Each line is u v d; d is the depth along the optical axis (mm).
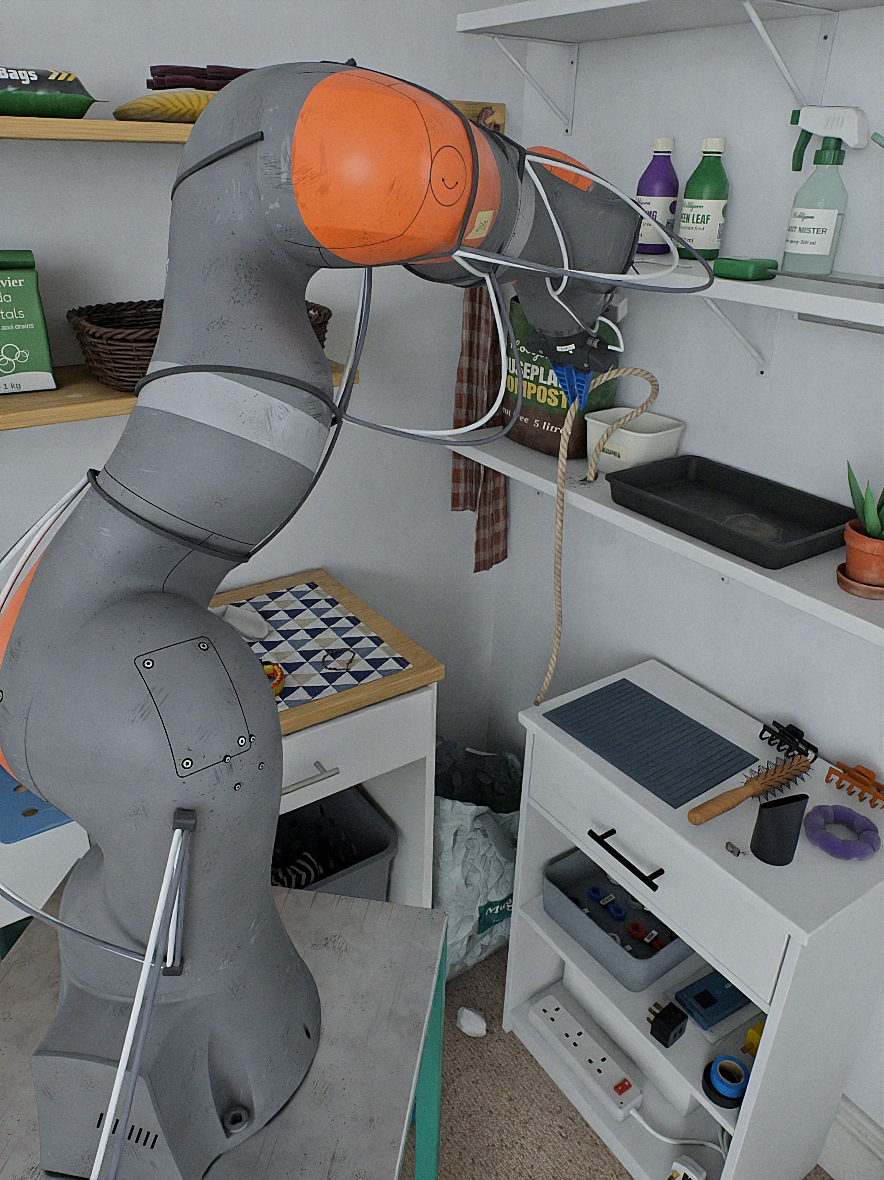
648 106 1291
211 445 568
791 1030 1119
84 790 548
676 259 767
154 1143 635
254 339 578
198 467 570
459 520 1791
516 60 1327
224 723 561
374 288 1478
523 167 754
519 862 1508
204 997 662
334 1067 763
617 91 1332
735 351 1267
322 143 561
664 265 1130
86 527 592
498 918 1734
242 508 595
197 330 579
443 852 1614
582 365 1100
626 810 1228
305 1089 744
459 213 610
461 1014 1719
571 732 1325
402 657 1325
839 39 1042
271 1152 697
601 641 1672
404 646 1356
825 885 1058
